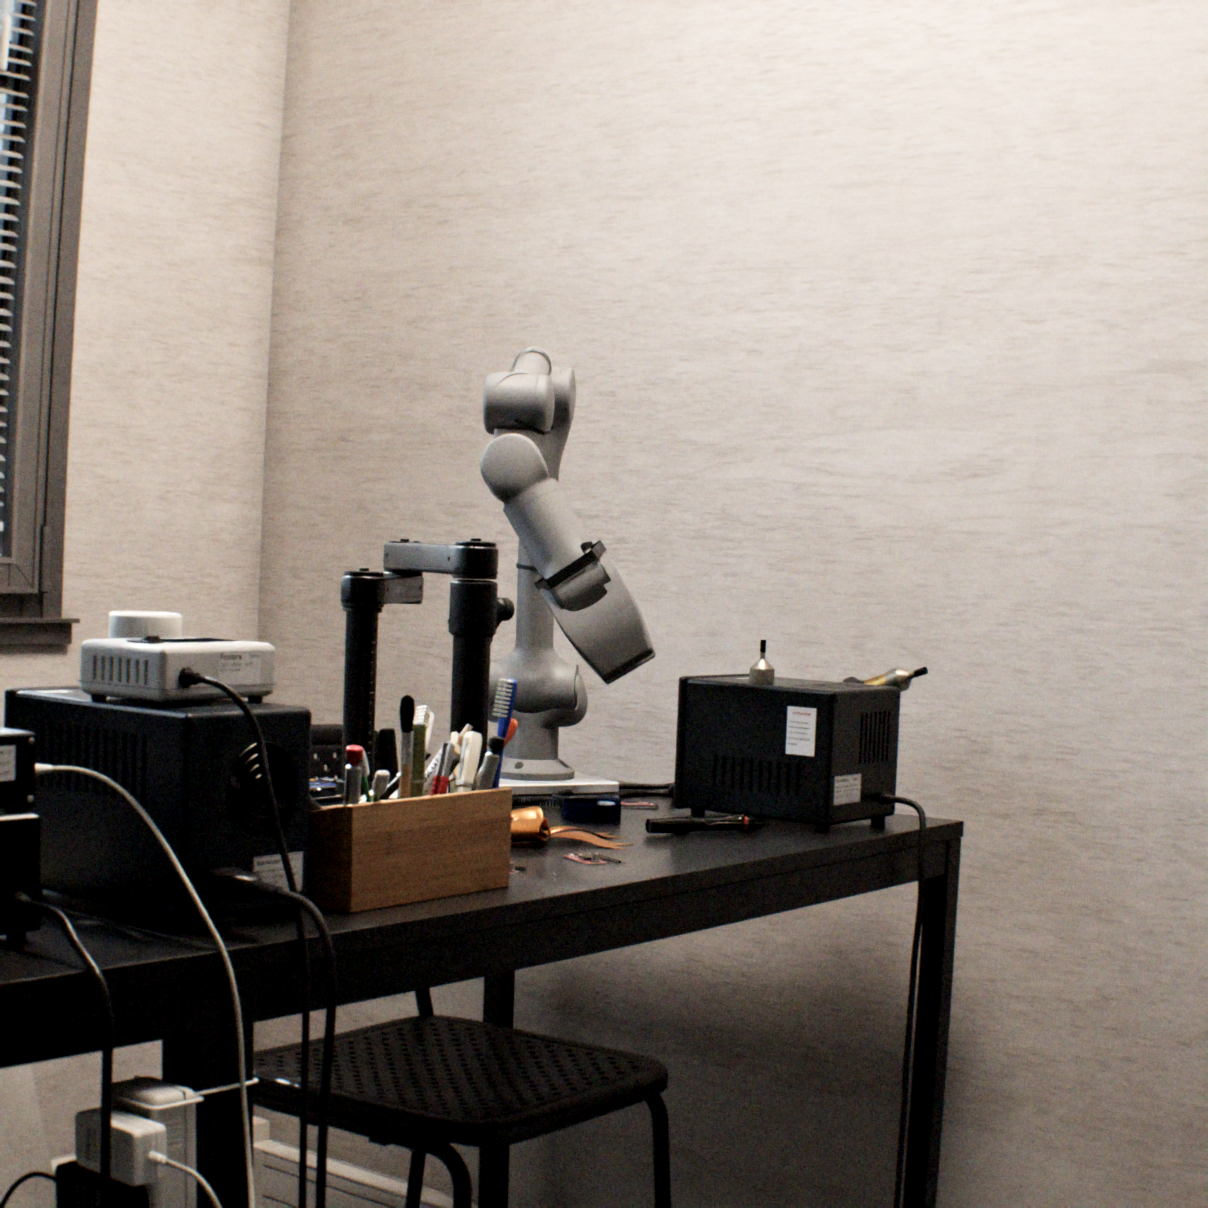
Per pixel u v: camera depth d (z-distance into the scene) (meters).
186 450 2.934
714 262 2.568
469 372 2.812
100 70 2.759
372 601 1.941
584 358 2.692
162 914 1.455
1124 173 2.230
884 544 2.420
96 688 1.500
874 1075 2.420
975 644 2.346
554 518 2.153
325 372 2.981
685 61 2.595
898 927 2.404
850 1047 2.441
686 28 2.595
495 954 1.639
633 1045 2.638
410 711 1.616
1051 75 2.283
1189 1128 2.172
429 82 2.864
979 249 2.343
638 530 2.638
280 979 1.447
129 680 1.485
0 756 1.358
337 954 1.489
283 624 3.030
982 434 2.342
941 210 2.373
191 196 2.912
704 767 2.231
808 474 2.484
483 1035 2.416
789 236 2.501
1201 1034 2.168
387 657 2.902
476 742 1.734
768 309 2.519
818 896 2.036
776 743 2.172
